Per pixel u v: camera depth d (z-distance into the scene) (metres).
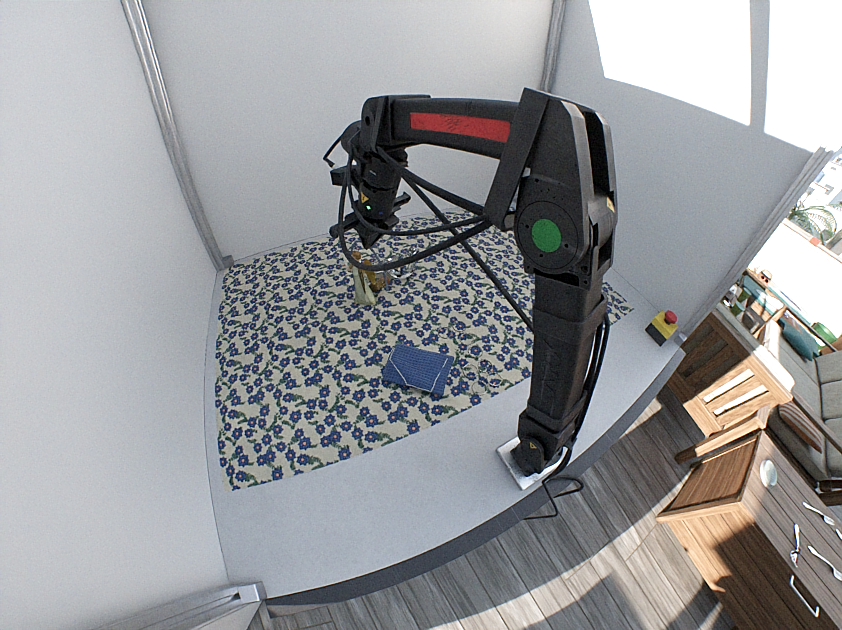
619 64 0.450
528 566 0.734
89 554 0.078
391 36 0.466
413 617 0.599
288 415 0.421
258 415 0.412
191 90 0.351
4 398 0.064
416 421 0.433
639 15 0.321
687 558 0.592
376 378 0.486
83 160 0.158
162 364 0.311
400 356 0.505
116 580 0.085
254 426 0.397
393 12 0.416
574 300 0.189
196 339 0.461
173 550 0.161
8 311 0.077
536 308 0.224
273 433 0.394
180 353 0.379
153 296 0.326
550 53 0.598
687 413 1.153
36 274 0.105
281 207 0.685
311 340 0.535
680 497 0.759
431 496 0.348
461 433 0.421
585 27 0.461
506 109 0.156
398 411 0.444
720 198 0.375
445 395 0.468
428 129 0.226
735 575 0.373
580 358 0.220
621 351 0.542
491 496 0.347
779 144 0.213
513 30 0.529
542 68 0.655
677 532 0.651
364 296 0.595
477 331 0.571
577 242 0.151
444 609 0.623
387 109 0.247
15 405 0.071
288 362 0.495
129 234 0.268
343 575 0.252
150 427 0.231
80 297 0.160
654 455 1.011
